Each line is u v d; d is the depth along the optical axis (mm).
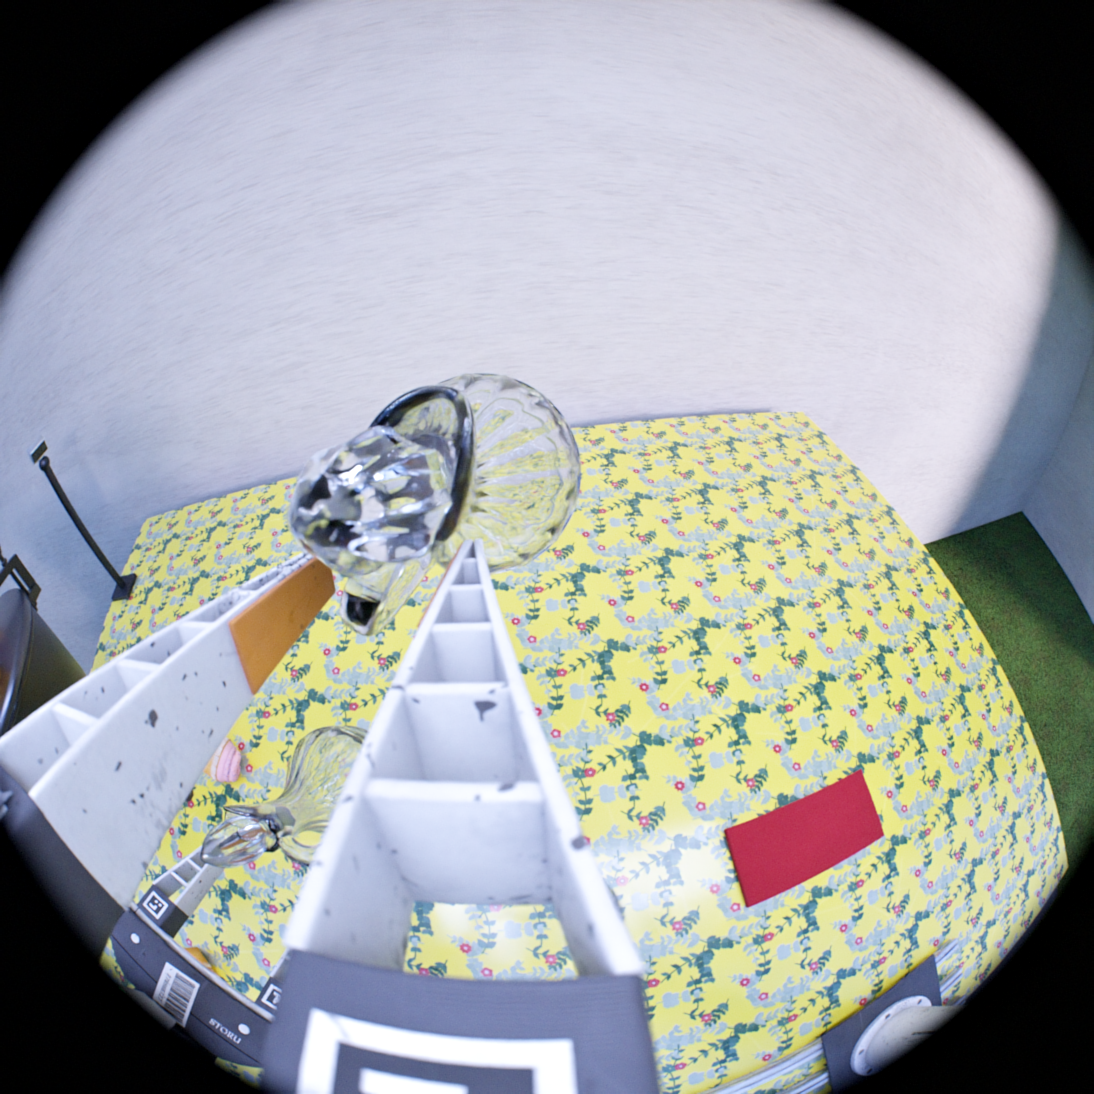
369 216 579
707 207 667
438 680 62
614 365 906
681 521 742
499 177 581
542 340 835
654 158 585
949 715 468
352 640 589
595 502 772
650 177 615
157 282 499
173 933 105
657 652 580
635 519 745
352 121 434
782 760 468
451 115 474
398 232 616
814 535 721
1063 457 1574
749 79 438
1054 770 887
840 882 348
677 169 604
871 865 352
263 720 497
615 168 596
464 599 76
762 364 960
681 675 556
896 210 643
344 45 302
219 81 249
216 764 398
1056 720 1053
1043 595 1584
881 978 232
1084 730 930
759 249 741
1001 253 676
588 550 700
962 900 265
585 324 826
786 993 260
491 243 672
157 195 370
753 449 888
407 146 500
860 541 711
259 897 334
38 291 318
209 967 226
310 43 271
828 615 608
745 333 893
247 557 692
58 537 755
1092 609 1365
